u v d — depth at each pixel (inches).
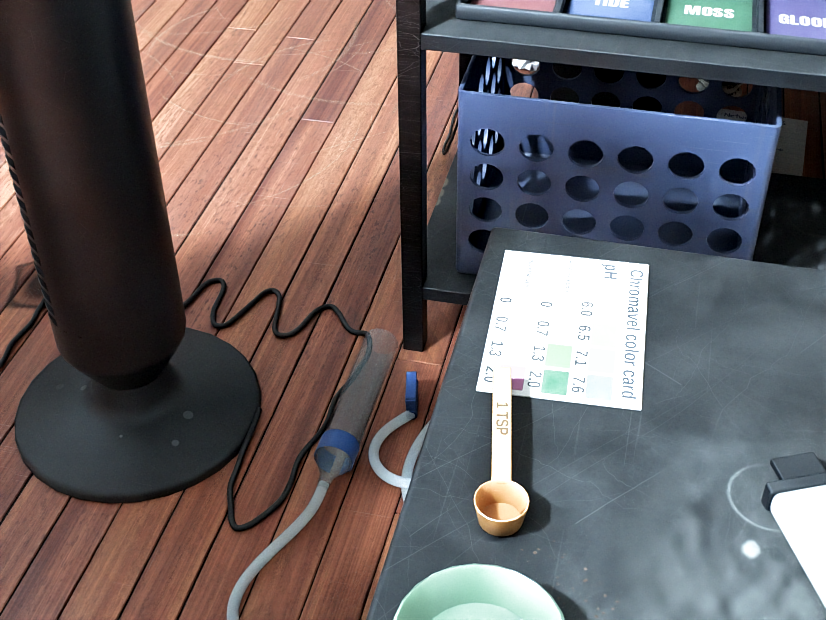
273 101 74.36
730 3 46.73
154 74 77.38
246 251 62.18
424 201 50.85
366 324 57.50
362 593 45.20
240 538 47.33
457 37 45.06
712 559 21.84
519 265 28.73
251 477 49.86
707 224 49.25
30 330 57.42
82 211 42.72
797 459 23.24
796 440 24.17
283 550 46.85
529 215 57.23
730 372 25.77
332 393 53.84
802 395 25.19
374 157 69.14
